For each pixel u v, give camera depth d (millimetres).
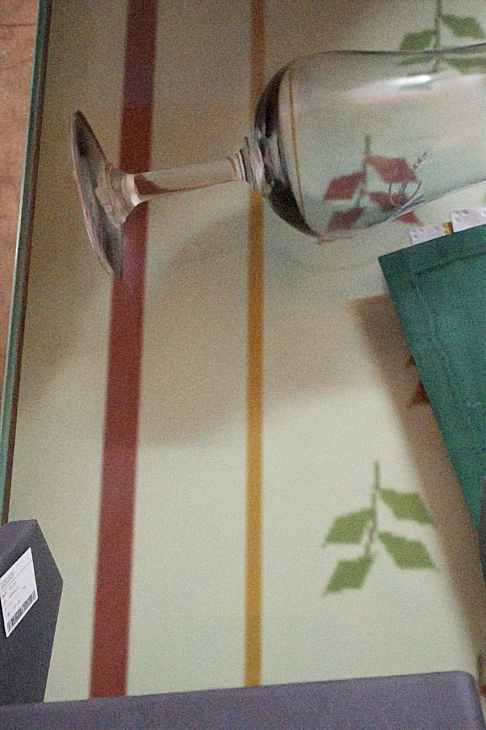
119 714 73
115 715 73
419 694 71
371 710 70
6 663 111
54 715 74
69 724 73
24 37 1179
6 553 116
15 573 117
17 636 116
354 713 70
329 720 70
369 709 70
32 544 126
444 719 69
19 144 1133
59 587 136
